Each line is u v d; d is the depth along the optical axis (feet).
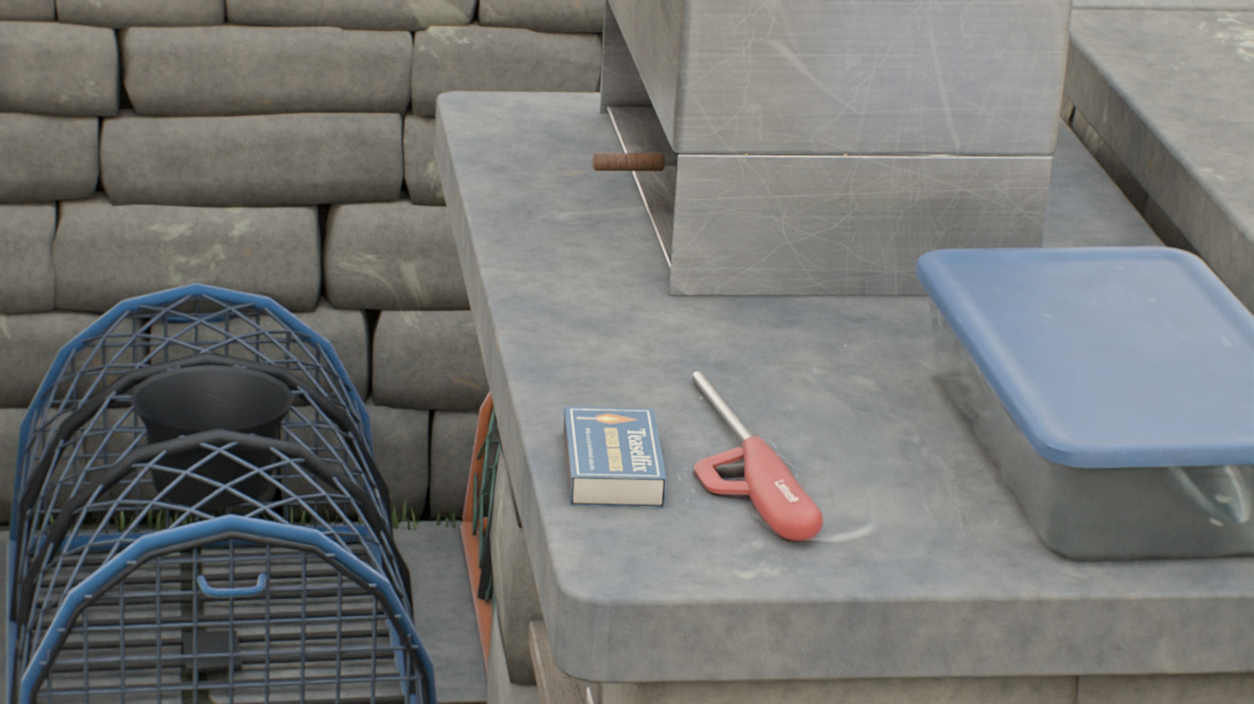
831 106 7.522
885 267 7.716
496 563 9.279
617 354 7.303
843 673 6.269
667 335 7.429
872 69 7.497
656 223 8.059
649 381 7.163
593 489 6.516
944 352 7.422
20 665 10.280
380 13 11.340
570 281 7.723
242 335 11.069
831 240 7.667
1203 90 8.617
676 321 7.514
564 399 7.041
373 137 11.535
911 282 7.742
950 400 7.154
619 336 7.407
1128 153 8.509
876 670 6.276
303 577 9.666
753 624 6.196
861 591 6.228
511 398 7.054
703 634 6.190
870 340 7.468
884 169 7.609
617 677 6.204
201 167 11.479
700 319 7.535
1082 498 6.695
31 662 9.681
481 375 11.965
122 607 9.590
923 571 6.326
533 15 11.427
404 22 11.370
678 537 6.412
